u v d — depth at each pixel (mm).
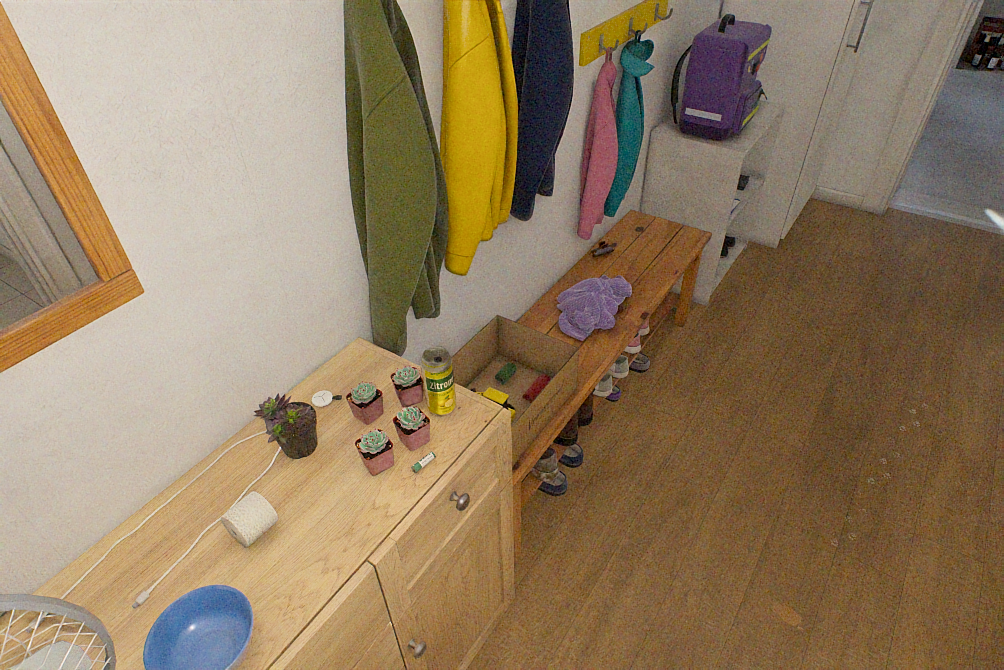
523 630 1766
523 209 1732
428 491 1119
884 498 2071
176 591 979
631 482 2137
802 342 2658
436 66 1344
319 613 950
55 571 1015
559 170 2002
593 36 1838
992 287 2922
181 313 1040
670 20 2320
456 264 1551
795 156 2894
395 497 1102
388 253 1261
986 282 2952
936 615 1777
